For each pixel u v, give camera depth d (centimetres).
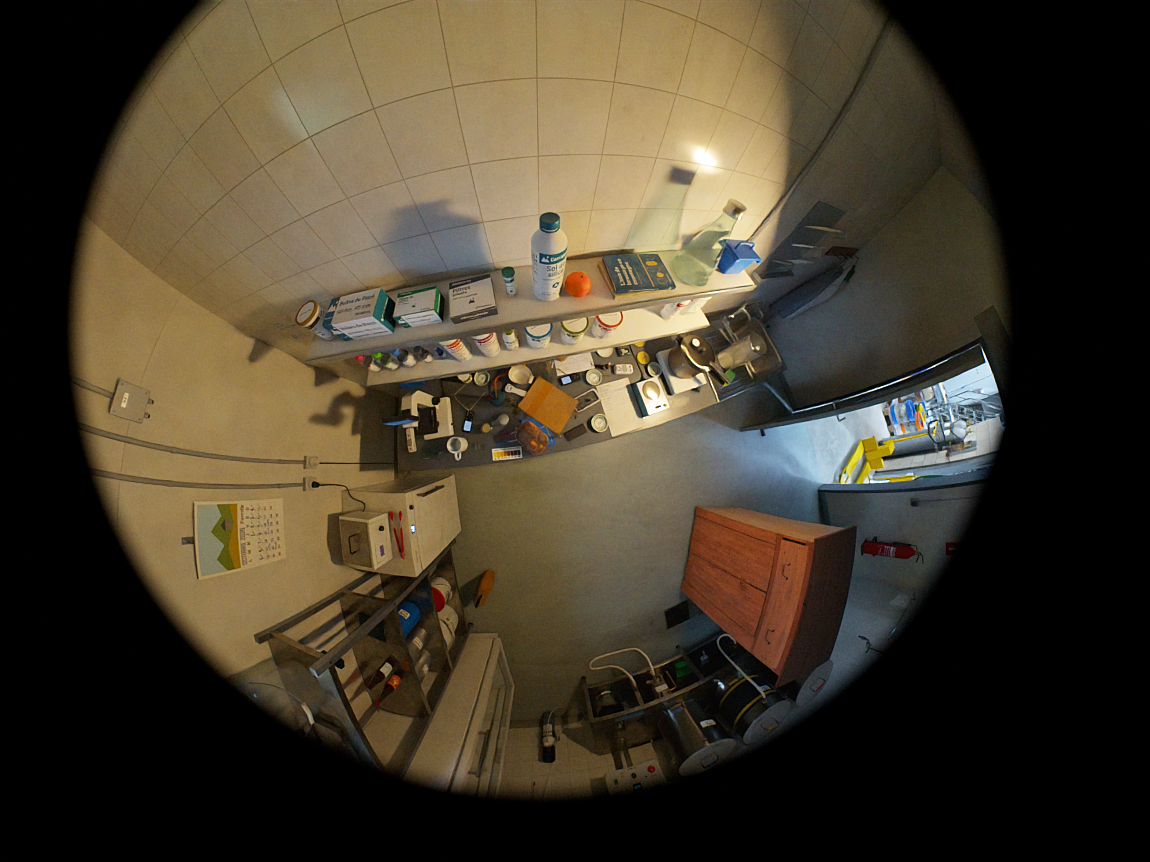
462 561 130.1
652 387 111.0
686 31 17.0
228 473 33.8
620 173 44.5
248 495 38.3
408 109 25.5
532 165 40.5
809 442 156.1
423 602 78.0
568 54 22.4
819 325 144.5
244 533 28.3
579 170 43.0
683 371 106.6
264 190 24.7
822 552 36.2
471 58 21.1
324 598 42.9
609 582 120.1
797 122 26.9
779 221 61.9
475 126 31.4
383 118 25.3
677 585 111.1
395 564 72.9
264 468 50.7
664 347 130.1
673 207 55.0
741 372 119.9
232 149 14.7
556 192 47.3
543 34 19.3
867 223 60.2
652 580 117.0
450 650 72.0
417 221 46.1
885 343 75.5
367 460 121.2
